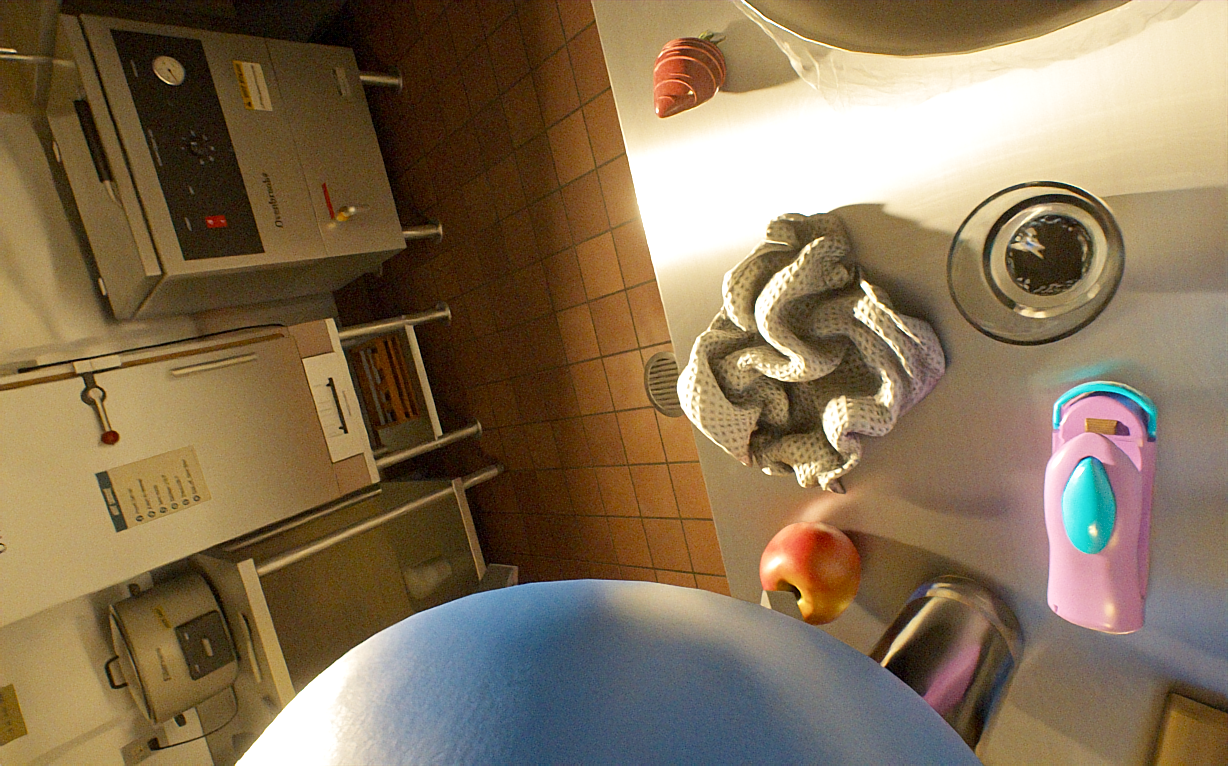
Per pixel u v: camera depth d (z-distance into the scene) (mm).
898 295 368
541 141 1808
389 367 2244
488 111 1929
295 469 1870
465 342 2317
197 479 1696
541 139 1806
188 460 1686
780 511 460
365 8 2236
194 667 1784
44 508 1483
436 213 2245
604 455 1952
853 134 363
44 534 1479
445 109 2068
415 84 2146
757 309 385
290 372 1886
